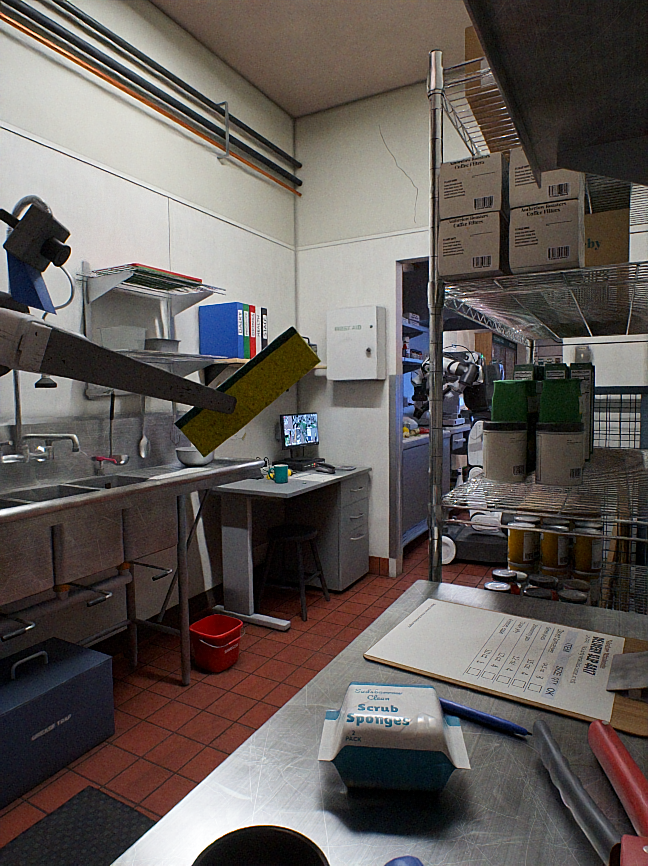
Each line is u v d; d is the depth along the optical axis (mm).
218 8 2630
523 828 405
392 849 389
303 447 3761
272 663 2462
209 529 3063
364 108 3479
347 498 3319
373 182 3484
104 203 2385
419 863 326
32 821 1536
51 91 2143
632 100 574
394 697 476
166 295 2730
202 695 2201
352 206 3566
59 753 1748
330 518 3280
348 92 3404
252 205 3343
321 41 2896
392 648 694
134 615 2416
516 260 854
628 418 2876
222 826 412
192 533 2524
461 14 2689
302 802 436
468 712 545
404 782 434
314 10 2654
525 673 627
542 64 510
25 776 1644
